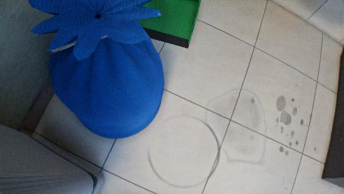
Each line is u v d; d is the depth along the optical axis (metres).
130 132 0.661
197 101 0.764
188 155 0.711
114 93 0.434
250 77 0.814
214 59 0.815
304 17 0.925
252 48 0.851
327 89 0.851
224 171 0.710
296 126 0.785
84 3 0.341
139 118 0.541
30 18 0.451
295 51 0.878
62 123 0.689
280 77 0.832
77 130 0.690
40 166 0.269
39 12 0.472
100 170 0.666
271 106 0.794
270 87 0.814
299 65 0.861
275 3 0.938
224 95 0.782
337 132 0.760
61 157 0.471
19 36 0.442
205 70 0.799
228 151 0.730
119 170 0.673
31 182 0.193
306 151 0.763
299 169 0.741
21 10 0.410
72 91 0.427
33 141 0.446
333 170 0.694
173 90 0.764
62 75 0.416
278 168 0.734
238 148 0.737
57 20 0.308
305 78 0.848
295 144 0.765
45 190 0.211
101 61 0.392
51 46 0.281
